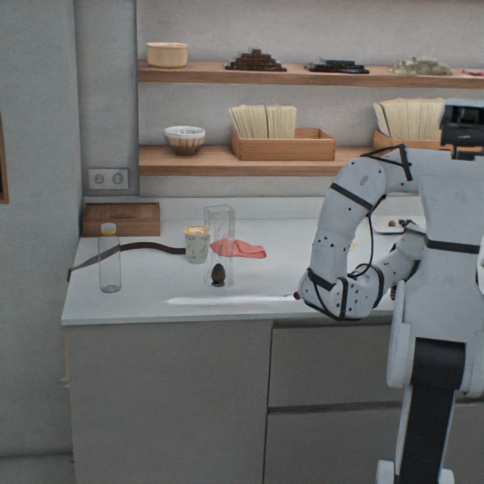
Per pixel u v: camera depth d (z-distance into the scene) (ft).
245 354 6.725
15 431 8.962
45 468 8.887
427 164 4.993
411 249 5.693
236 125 8.052
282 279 7.308
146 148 8.426
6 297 8.275
